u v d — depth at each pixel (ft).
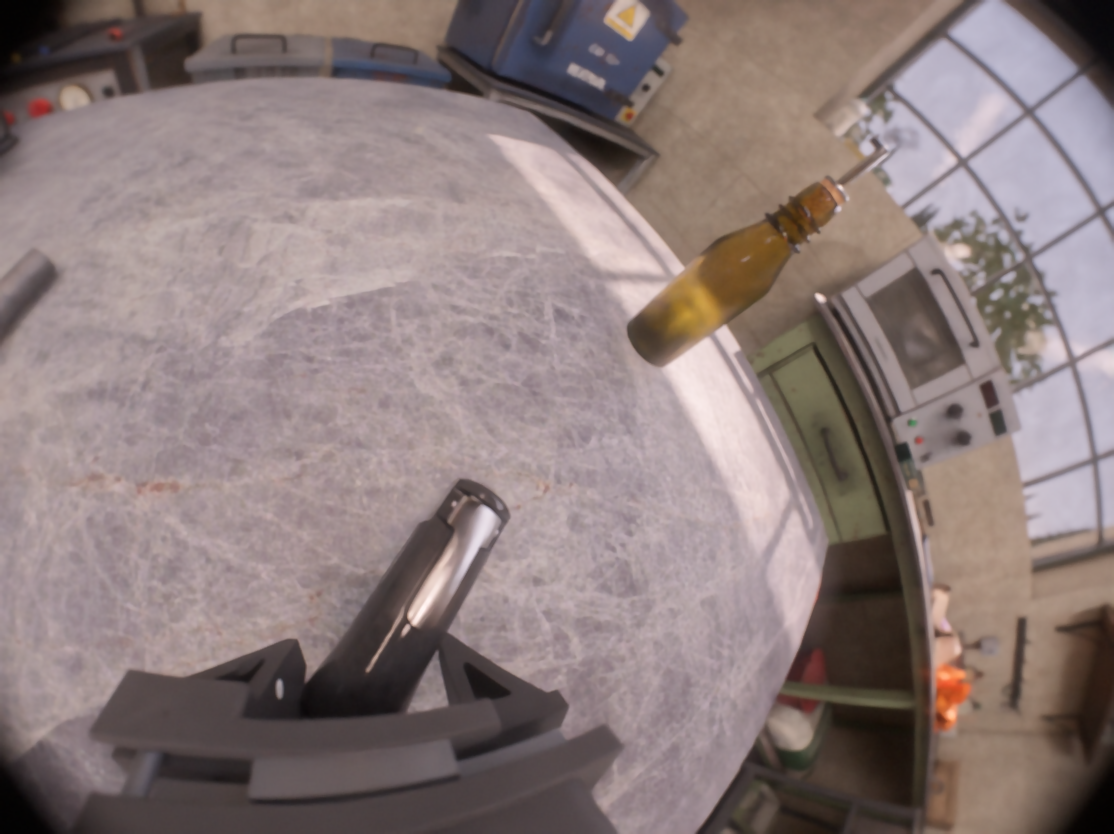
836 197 0.424
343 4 1.064
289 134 0.644
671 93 2.691
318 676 0.196
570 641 0.517
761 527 0.972
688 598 0.691
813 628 3.380
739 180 2.709
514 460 0.628
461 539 0.327
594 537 0.642
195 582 0.246
